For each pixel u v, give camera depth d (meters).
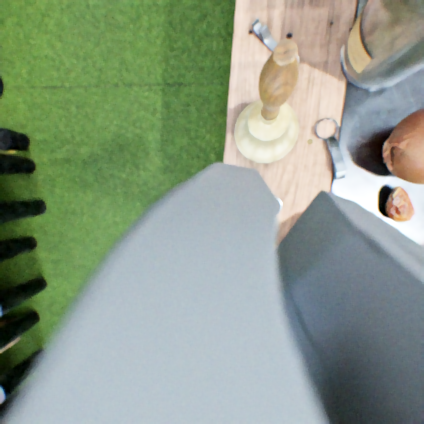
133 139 1.281
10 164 1.302
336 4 0.230
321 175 0.250
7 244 1.352
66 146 1.397
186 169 1.223
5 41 1.414
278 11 0.243
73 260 1.484
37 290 1.476
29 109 1.429
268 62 0.114
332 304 0.054
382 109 0.230
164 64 1.188
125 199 1.349
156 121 1.248
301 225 0.078
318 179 0.252
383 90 0.228
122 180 1.330
